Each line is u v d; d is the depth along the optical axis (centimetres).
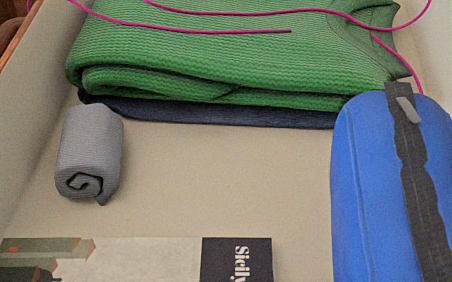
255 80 58.1
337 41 62.9
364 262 37.2
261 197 55.2
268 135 61.6
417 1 72.7
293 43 61.6
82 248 49.9
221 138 61.5
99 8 65.7
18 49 54.5
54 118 63.7
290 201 54.7
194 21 62.8
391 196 39.5
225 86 59.4
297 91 58.4
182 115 62.6
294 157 59.0
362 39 66.8
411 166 41.1
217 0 67.1
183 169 58.3
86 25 63.6
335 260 43.5
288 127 62.4
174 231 52.6
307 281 48.3
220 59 59.1
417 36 71.9
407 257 35.8
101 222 53.6
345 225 40.6
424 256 35.6
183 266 48.2
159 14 63.0
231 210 54.1
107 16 63.3
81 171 52.2
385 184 40.2
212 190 56.1
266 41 61.5
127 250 49.6
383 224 38.0
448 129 44.6
